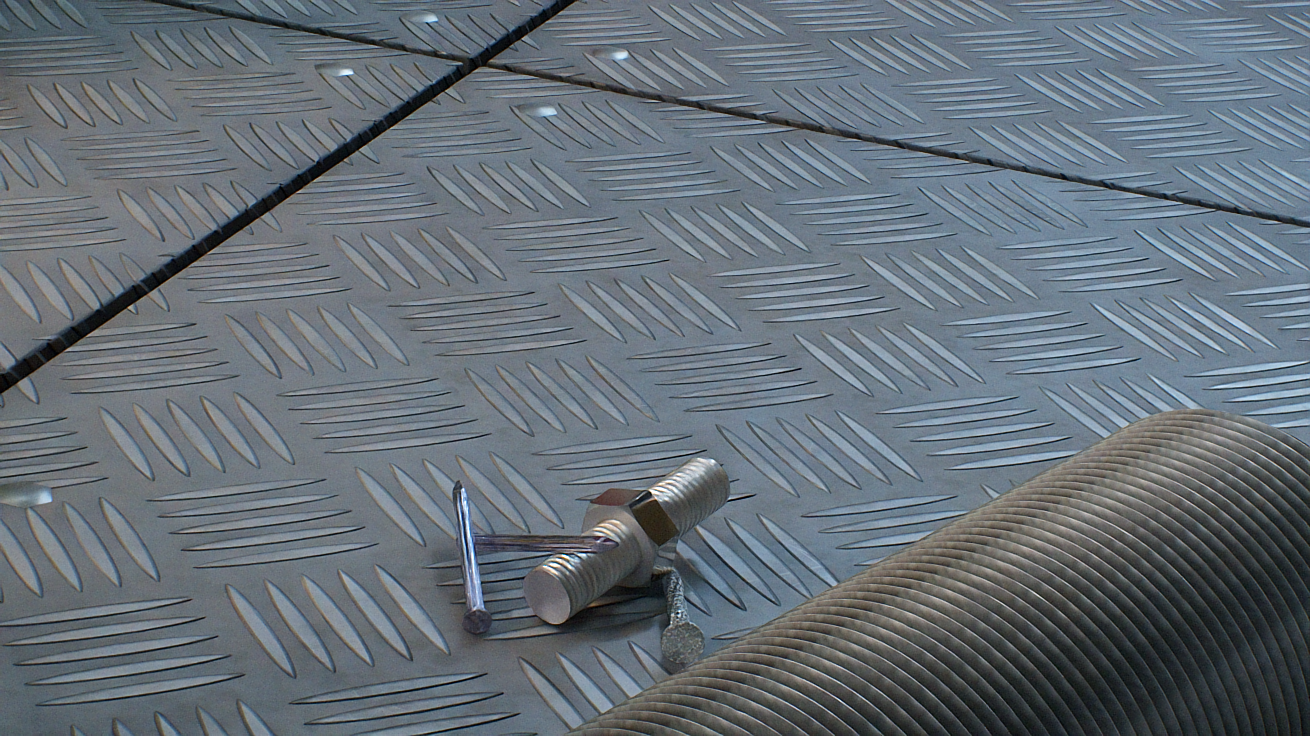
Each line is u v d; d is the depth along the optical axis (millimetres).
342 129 856
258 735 547
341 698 562
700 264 785
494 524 634
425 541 624
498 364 712
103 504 626
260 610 590
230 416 672
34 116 843
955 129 908
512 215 805
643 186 836
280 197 811
